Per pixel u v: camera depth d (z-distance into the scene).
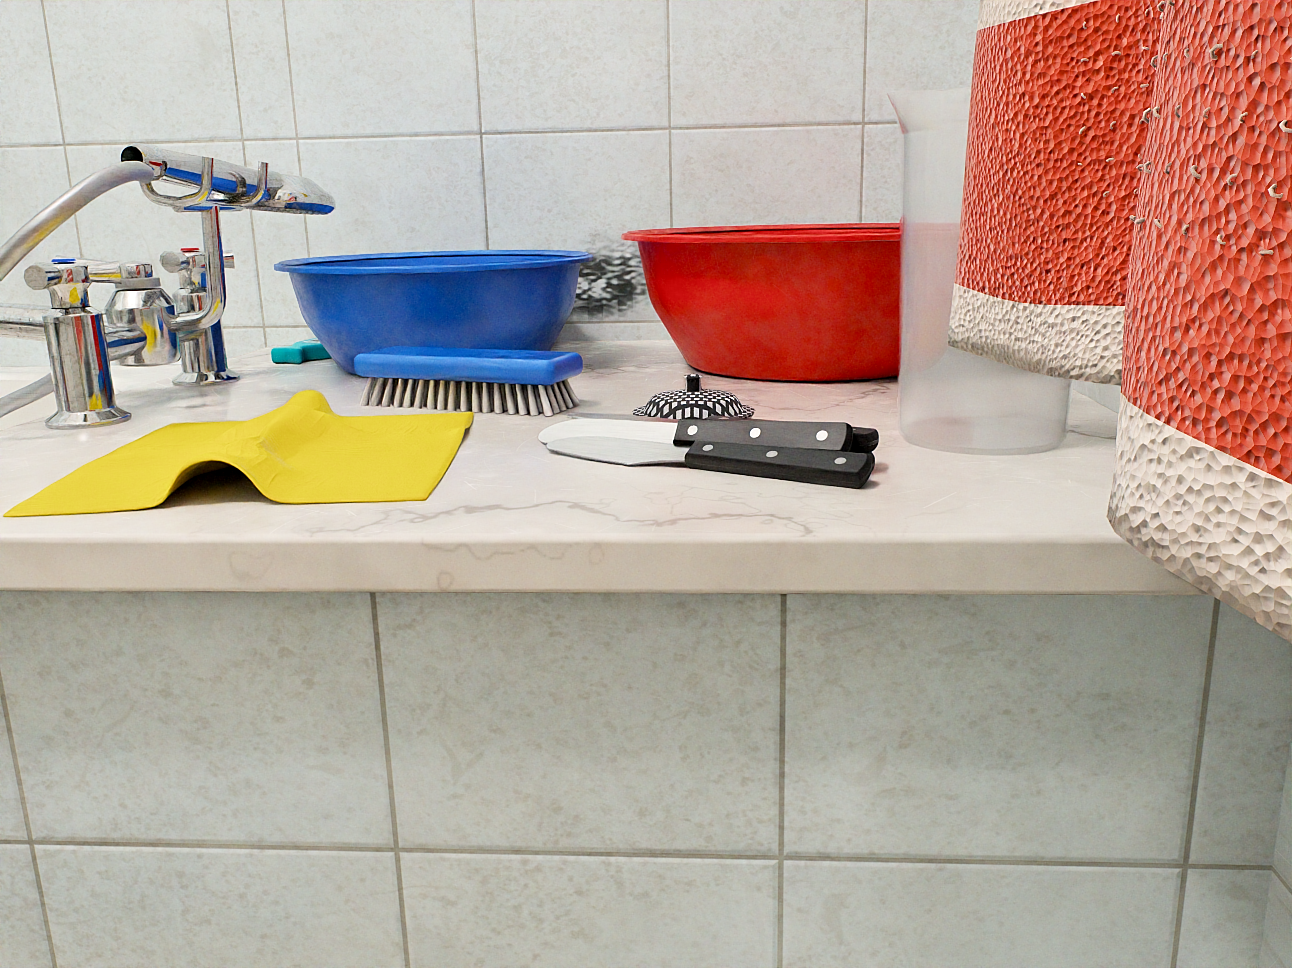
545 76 1.106
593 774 0.538
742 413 0.740
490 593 0.516
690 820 0.541
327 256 1.056
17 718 0.551
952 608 0.503
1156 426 0.198
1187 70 0.192
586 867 0.552
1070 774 0.520
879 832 0.535
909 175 1.107
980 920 0.544
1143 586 0.469
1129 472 0.206
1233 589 0.182
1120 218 0.325
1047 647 0.504
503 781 0.542
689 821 0.541
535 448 0.655
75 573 0.502
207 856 0.565
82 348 0.741
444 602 0.519
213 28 1.116
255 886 0.568
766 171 1.116
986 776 0.524
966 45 1.072
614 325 1.167
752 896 0.549
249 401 0.840
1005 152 0.356
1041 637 0.503
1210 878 0.530
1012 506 0.511
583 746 0.534
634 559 0.482
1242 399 0.178
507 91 1.112
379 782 0.547
